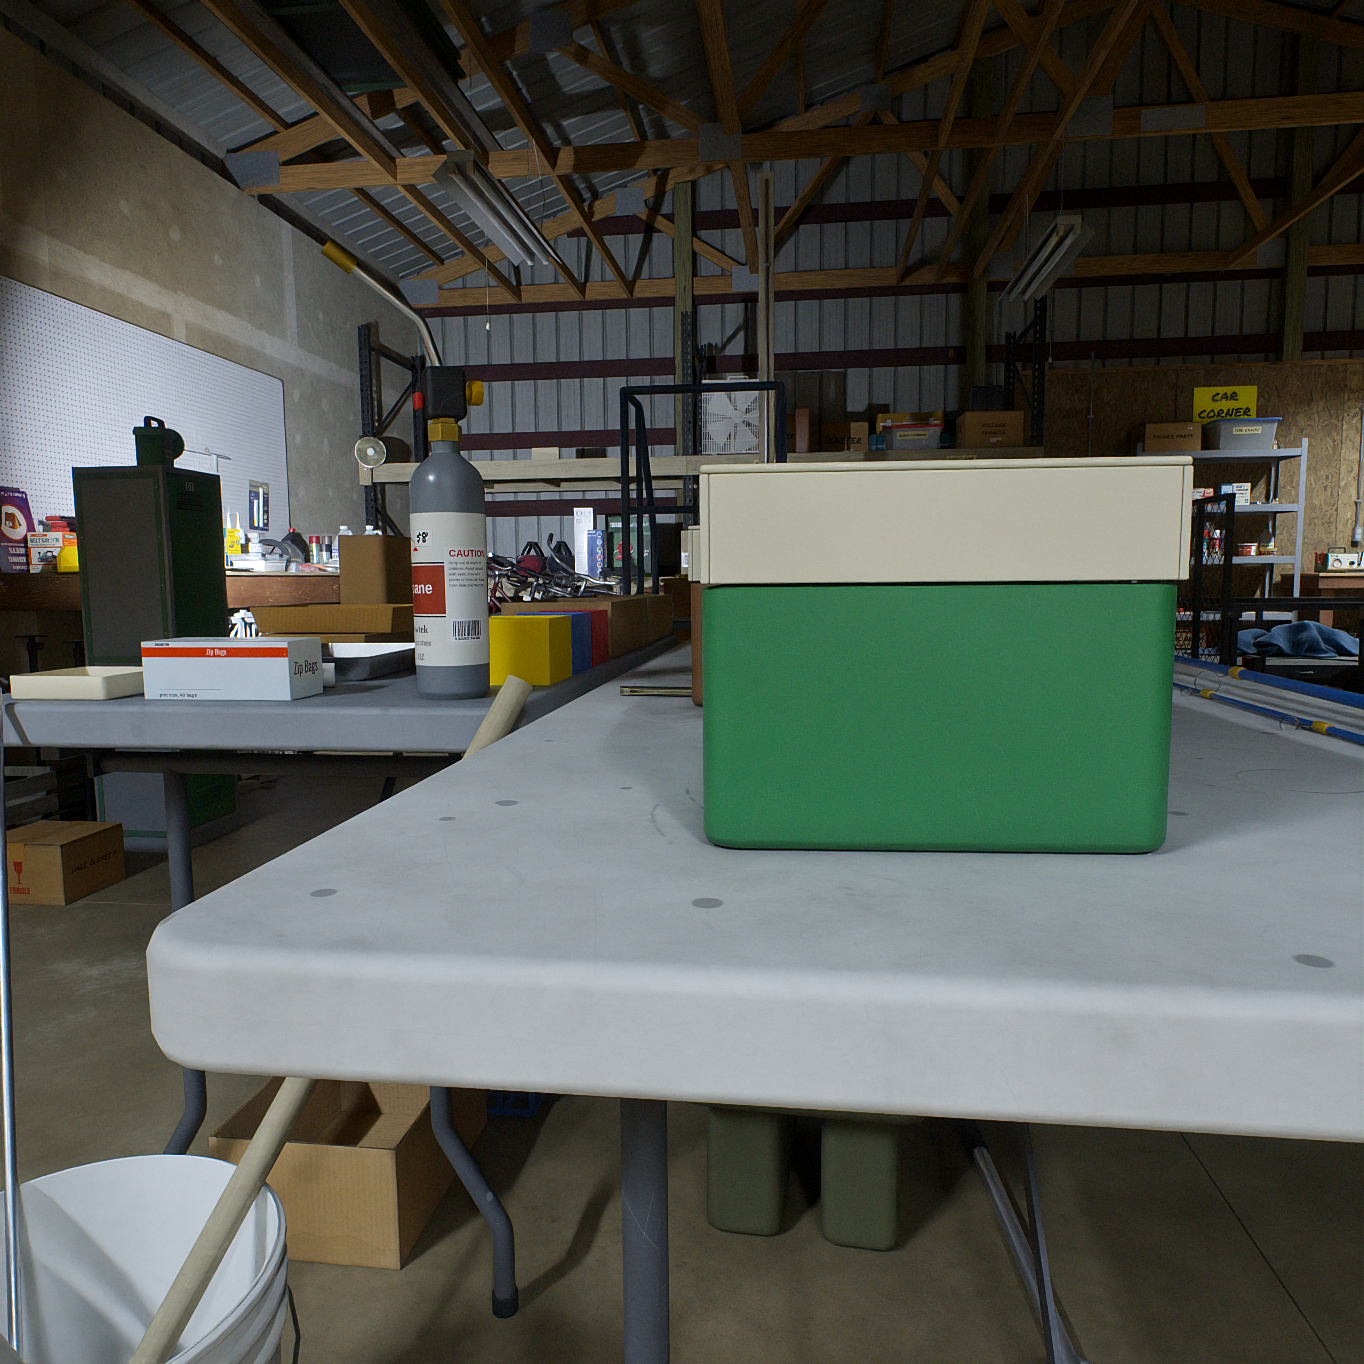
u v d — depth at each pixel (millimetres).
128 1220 835
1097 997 282
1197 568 4868
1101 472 395
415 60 4668
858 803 417
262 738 944
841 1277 1200
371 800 3832
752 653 414
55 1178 811
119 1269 835
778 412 3063
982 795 413
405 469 7284
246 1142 1227
